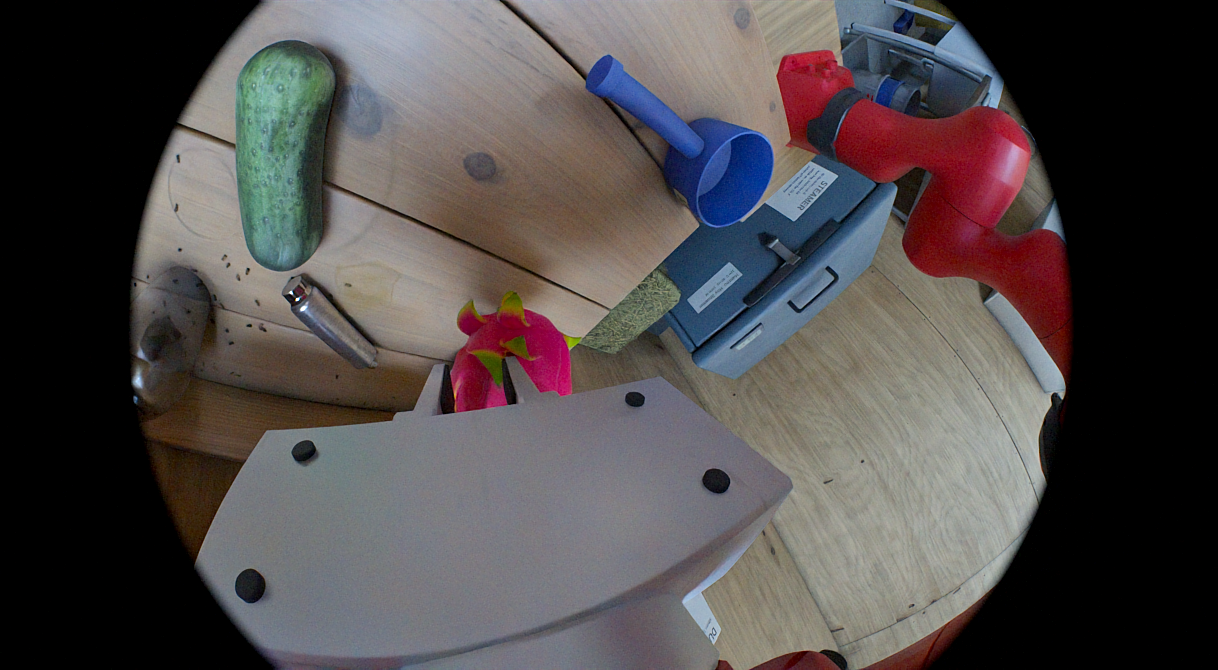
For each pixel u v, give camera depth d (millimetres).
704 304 888
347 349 197
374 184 142
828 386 1069
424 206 172
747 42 148
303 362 207
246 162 61
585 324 363
